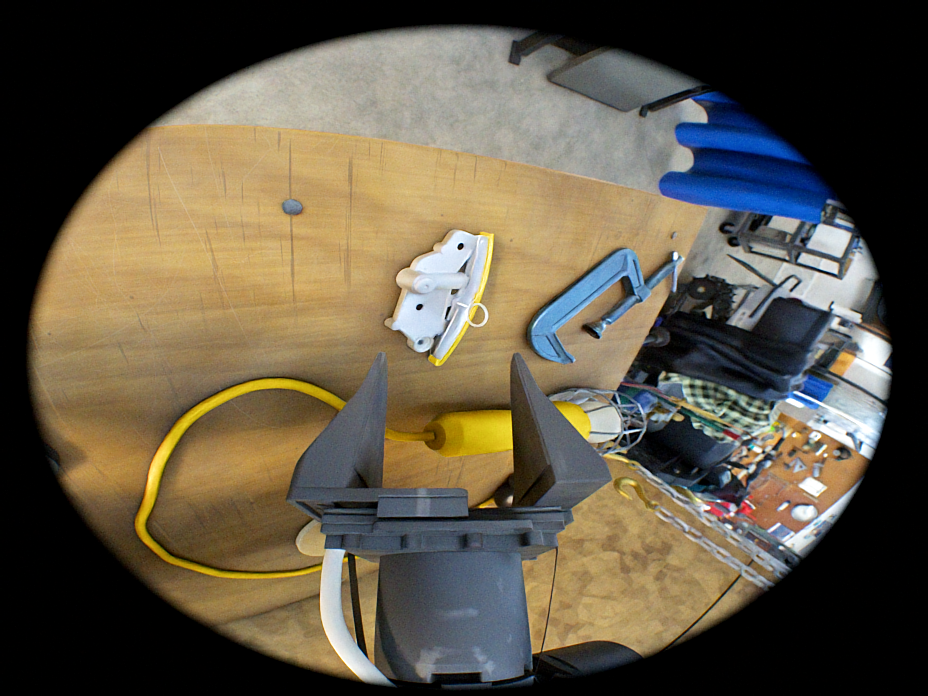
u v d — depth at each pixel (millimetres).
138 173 112
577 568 482
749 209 1326
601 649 138
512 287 259
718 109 1315
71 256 114
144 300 141
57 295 118
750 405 1947
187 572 255
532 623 400
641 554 510
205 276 150
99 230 116
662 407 1921
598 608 424
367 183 163
